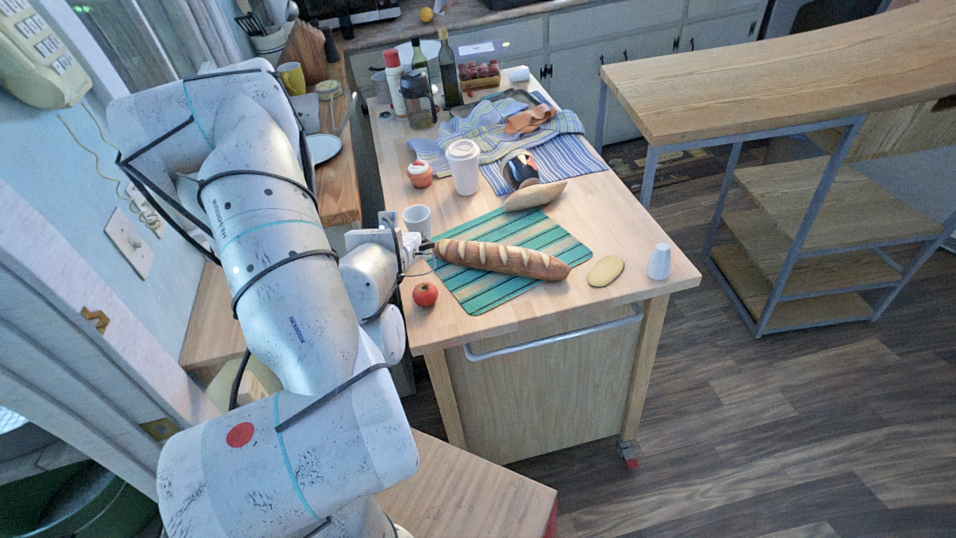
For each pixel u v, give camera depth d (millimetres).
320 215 1327
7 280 612
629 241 1149
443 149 1488
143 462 911
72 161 763
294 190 502
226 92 535
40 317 656
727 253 2247
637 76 1571
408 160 1541
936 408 1710
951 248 2163
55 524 1223
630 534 1526
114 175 859
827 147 1469
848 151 1396
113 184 849
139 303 841
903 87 1315
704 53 1635
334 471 404
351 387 428
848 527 1480
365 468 412
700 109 1375
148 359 802
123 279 813
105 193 821
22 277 620
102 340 710
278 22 2154
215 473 390
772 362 1893
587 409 1476
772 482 1584
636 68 1614
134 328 785
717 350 1961
